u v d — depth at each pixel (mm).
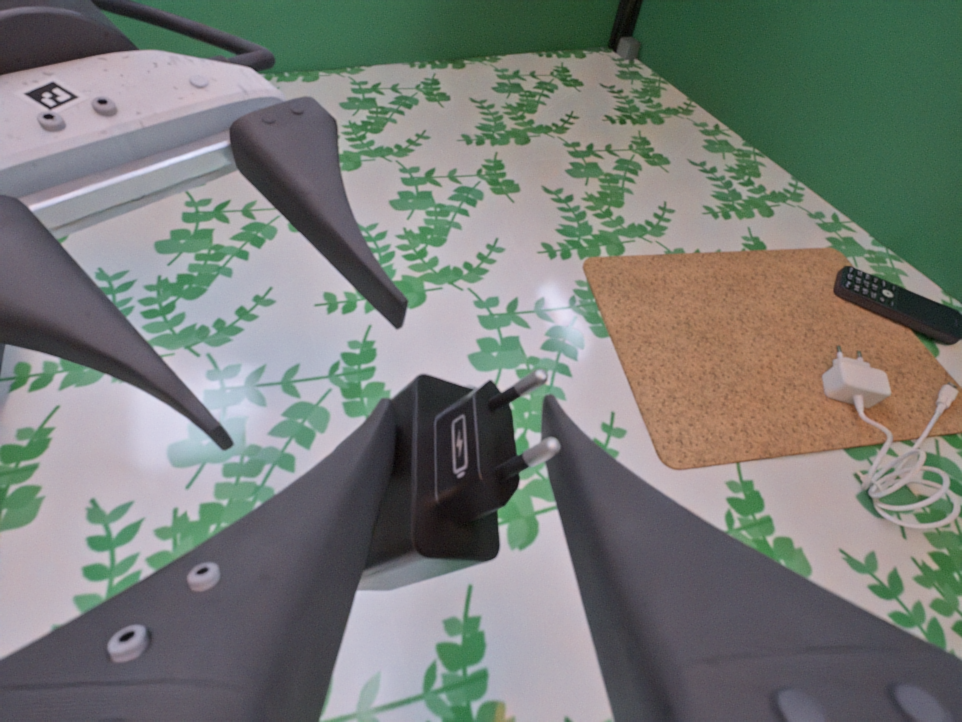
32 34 139
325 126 172
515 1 750
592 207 568
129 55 157
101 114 142
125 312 406
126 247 452
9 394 351
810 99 611
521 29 788
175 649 51
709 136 708
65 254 127
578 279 489
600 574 69
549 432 114
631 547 67
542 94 736
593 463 89
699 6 716
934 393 439
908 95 518
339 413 369
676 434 384
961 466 398
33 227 126
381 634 283
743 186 632
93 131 139
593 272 492
